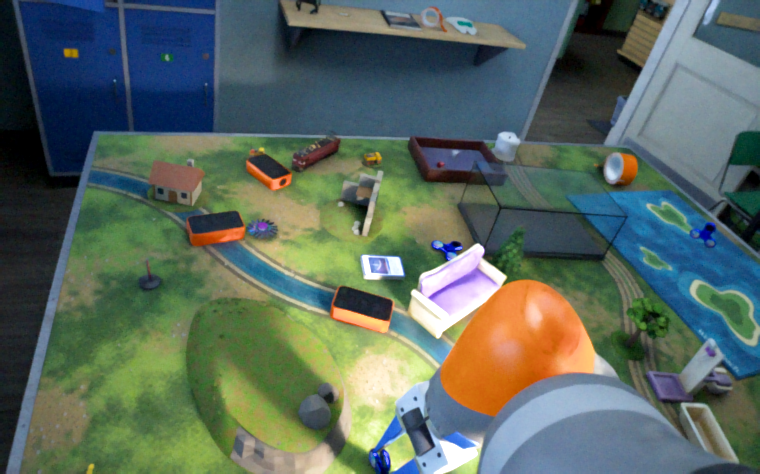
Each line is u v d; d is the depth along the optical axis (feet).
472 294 3.378
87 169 3.928
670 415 3.055
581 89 17.144
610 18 24.249
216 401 2.487
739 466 0.710
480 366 1.519
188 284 3.201
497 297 1.608
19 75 8.172
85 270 3.126
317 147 4.534
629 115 12.817
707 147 10.914
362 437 2.599
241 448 2.364
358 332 3.153
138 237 3.446
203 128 8.123
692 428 2.872
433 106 10.829
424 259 3.824
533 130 13.538
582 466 0.835
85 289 3.009
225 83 9.281
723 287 4.238
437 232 4.120
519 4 9.860
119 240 3.389
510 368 1.451
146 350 2.763
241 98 9.550
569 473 0.843
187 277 3.246
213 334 2.784
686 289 4.116
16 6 6.303
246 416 2.419
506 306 1.530
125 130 7.773
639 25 20.208
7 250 6.927
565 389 1.056
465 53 10.234
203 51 7.362
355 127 10.636
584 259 4.181
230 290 3.229
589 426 0.910
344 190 4.148
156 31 7.002
